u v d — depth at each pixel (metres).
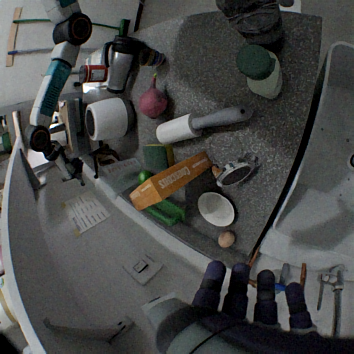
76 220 0.400
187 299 0.279
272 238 0.386
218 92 0.295
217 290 0.072
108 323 0.171
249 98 0.269
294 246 0.357
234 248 0.417
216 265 0.088
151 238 0.432
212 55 0.271
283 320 0.223
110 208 0.502
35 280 0.089
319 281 0.274
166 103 0.343
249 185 0.328
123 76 0.367
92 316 0.169
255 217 0.346
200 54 0.282
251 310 0.259
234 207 0.367
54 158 0.302
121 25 1.114
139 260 0.342
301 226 0.389
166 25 0.290
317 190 0.554
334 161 0.486
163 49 0.319
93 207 0.479
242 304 0.067
